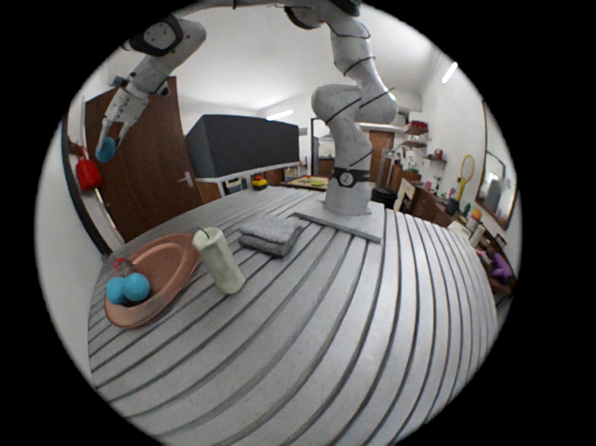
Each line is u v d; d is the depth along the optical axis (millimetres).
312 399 68
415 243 242
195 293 195
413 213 1203
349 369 95
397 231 307
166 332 127
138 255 277
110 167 438
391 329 121
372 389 62
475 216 239
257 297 200
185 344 119
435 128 775
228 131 1231
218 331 147
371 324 130
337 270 232
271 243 275
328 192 404
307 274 233
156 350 102
